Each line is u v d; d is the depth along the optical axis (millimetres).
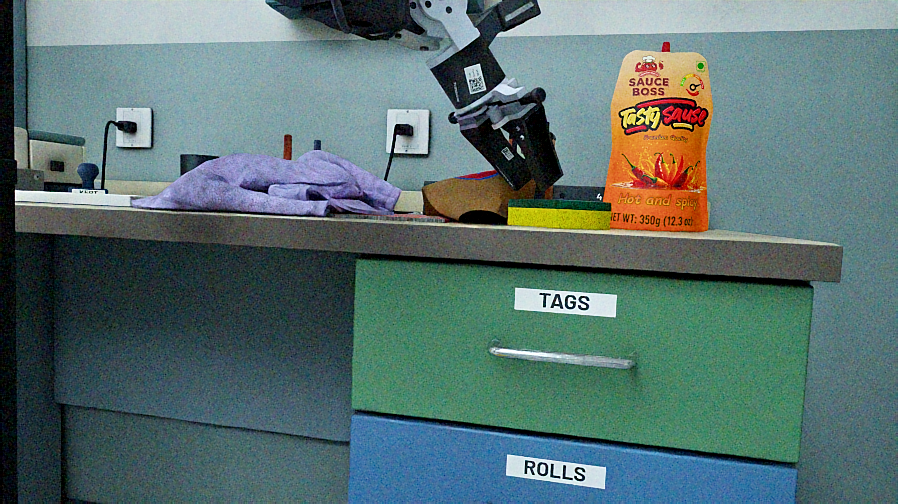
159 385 1327
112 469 1419
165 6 1315
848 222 1047
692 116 666
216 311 1284
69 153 1111
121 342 1342
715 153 1087
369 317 601
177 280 1301
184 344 1307
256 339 1267
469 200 644
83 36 1365
